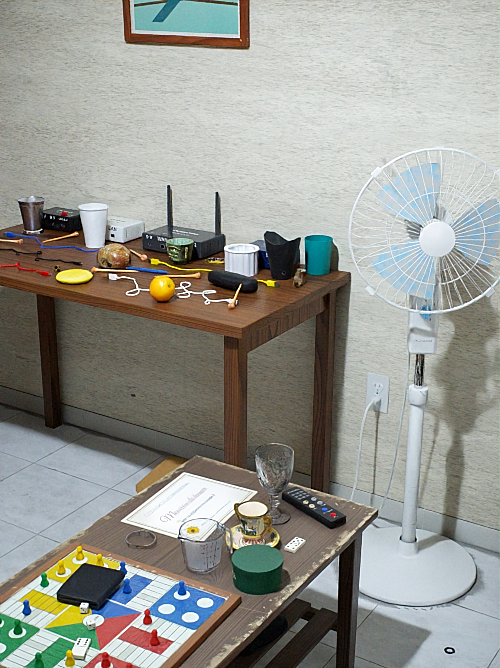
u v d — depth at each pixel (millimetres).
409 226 2326
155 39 2980
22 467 3333
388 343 2868
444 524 2929
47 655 1739
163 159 3110
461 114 2566
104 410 3559
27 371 3717
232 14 2828
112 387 3505
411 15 2563
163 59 3005
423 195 2303
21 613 1853
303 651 2215
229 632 1823
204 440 3346
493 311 2670
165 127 3071
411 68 2602
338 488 3097
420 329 2522
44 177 3397
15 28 3280
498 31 2458
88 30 3124
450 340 2761
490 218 2382
